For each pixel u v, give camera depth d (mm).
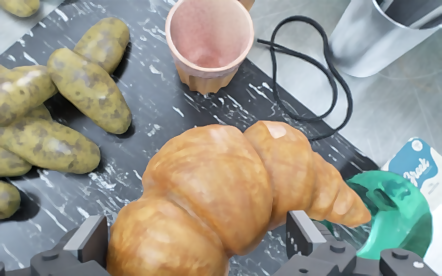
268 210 174
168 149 178
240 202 164
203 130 181
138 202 171
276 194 181
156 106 453
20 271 134
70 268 115
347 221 204
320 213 199
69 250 141
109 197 425
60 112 441
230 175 167
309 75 481
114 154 436
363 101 480
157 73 462
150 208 164
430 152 416
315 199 196
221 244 168
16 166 396
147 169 184
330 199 197
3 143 376
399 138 473
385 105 481
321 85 480
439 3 405
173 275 152
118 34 439
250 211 166
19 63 450
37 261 130
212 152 170
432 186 407
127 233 160
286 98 470
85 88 393
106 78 408
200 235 162
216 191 164
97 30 433
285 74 479
